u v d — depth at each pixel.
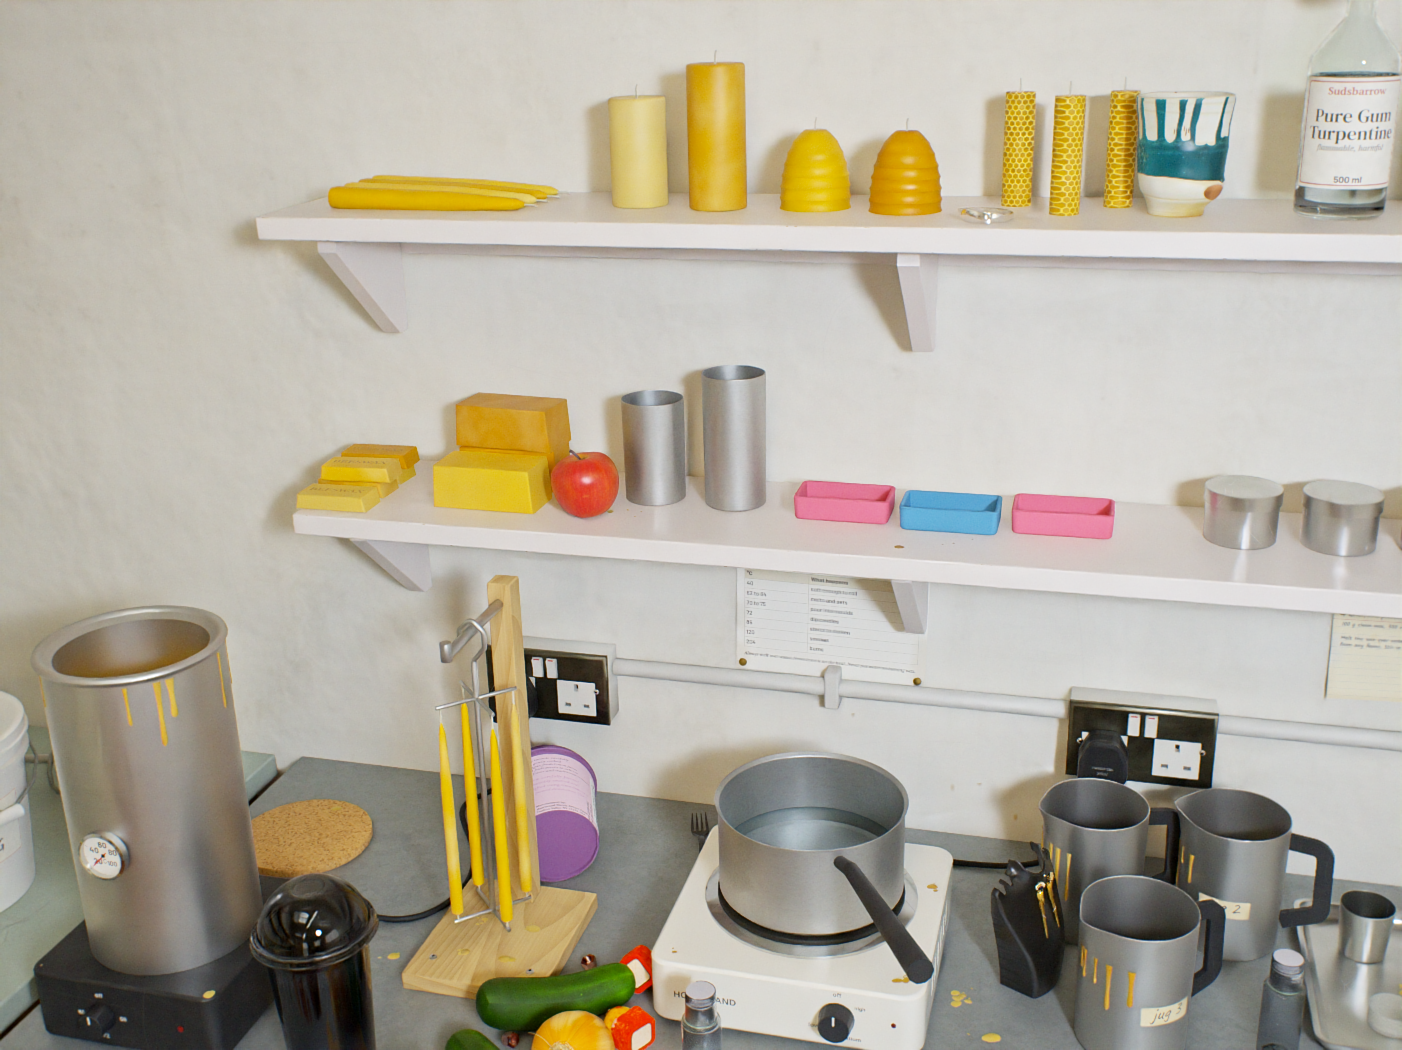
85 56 1.641
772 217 1.340
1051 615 1.563
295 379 1.707
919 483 1.553
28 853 1.610
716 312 1.549
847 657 1.638
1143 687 1.563
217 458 1.771
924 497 1.474
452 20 1.519
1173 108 1.238
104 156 1.675
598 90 1.504
